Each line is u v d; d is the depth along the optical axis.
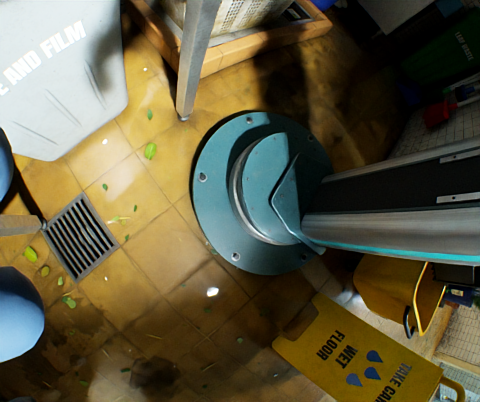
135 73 0.568
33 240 0.415
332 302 0.618
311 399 0.647
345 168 0.807
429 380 0.225
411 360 0.299
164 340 0.511
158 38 0.530
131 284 0.507
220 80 0.663
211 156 0.574
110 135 0.529
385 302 0.527
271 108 0.716
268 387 0.593
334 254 0.741
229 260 0.559
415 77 1.147
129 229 0.525
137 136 0.557
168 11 0.549
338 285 0.736
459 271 0.403
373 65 1.048
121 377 0.441
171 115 0.596
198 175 0.557
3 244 0.367
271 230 0.506
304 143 0.570
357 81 0.937
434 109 0.728
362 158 0.856
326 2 0.867
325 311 0.605
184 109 0.522
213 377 0.538
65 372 0.372
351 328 0.496
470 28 0.524
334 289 0.728
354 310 0.759
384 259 0.582
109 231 0.504
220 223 0.562
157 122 0.580
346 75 0.908
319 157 0.583
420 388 0.225
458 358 0.900
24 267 0.390
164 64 0.602
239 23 0.665
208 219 0.553
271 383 0.599
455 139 0.550
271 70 0.741
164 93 0.595
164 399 0.470
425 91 1.271
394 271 0.505
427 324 0.441
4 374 0.260
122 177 0.532
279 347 0.582
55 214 0.451
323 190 0.516
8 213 0.387
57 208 0.456
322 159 0.586
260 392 0.580
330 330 0.534
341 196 0.431
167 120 0.591
